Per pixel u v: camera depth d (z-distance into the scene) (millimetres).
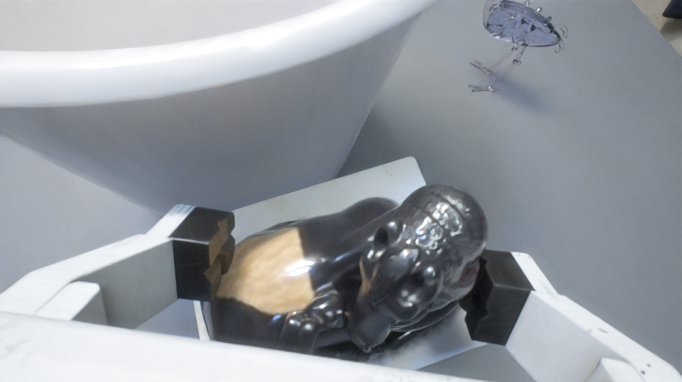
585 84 434
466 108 399
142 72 65
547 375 75
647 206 376
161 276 78
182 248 79
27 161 320
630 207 373
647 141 410
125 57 66
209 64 68
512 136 391
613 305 330
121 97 66
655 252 356
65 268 64
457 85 411
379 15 79
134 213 313
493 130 392
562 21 474
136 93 67
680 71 462
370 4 78
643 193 382
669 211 376
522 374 298
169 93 68
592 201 371
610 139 405
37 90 63
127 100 67
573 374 70
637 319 327
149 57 66
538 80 428
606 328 68
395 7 80
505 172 372
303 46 73
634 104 430
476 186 362
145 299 76
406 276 62
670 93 444
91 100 65
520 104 410
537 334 76
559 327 72
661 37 484
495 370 296
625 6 501
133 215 312
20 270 285
